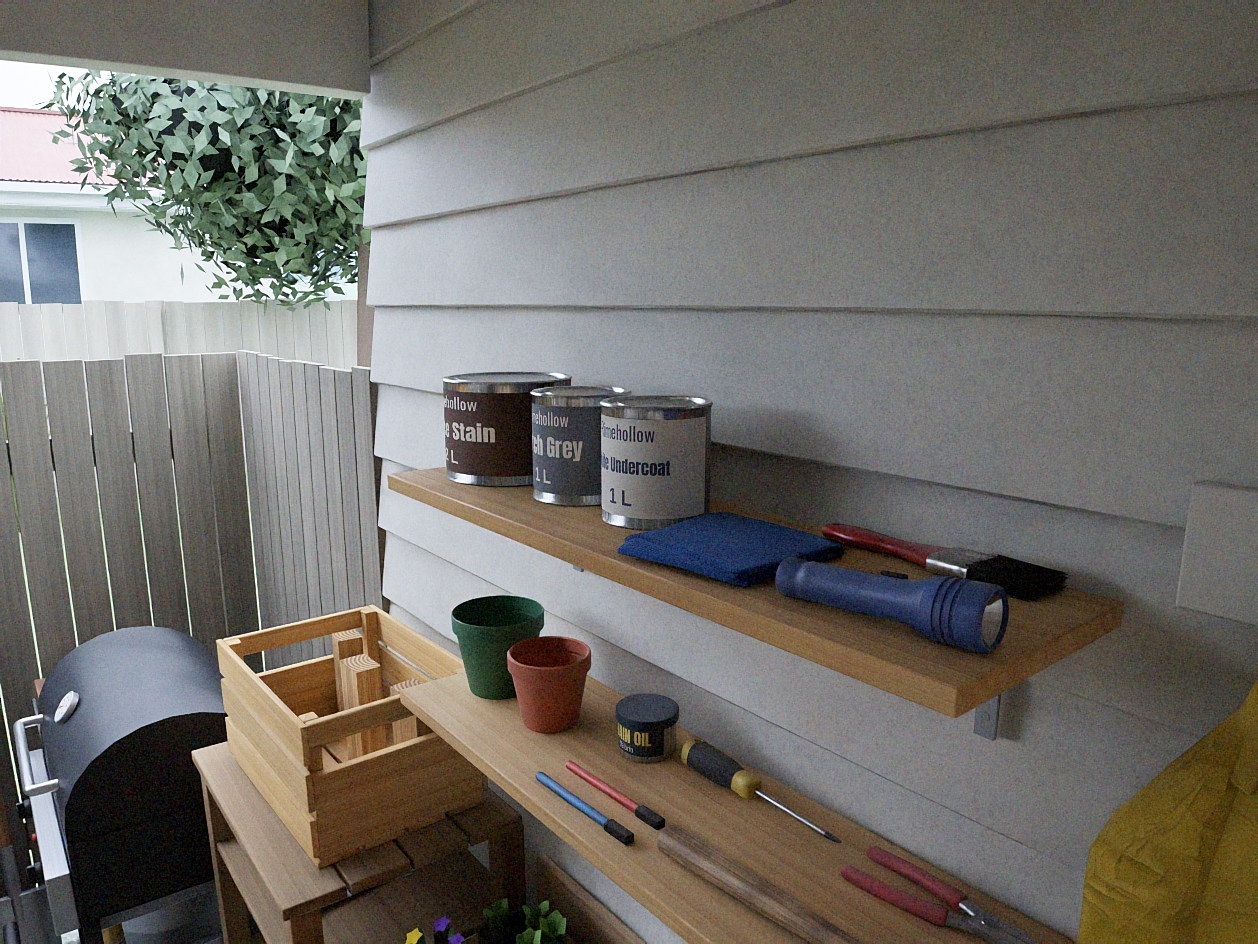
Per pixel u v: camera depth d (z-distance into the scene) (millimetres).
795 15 832
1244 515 552
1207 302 573
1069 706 700
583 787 939
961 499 758
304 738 1211
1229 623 593
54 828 1680
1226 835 514
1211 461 587
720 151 914
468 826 1368
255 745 1407
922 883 763
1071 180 645
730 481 979
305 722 1226
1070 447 666
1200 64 557
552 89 1163
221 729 1692
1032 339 689
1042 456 683
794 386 883
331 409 1929
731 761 941
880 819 864
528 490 1021
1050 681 695
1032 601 639
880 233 781
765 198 889
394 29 1485
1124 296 616
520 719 1094
